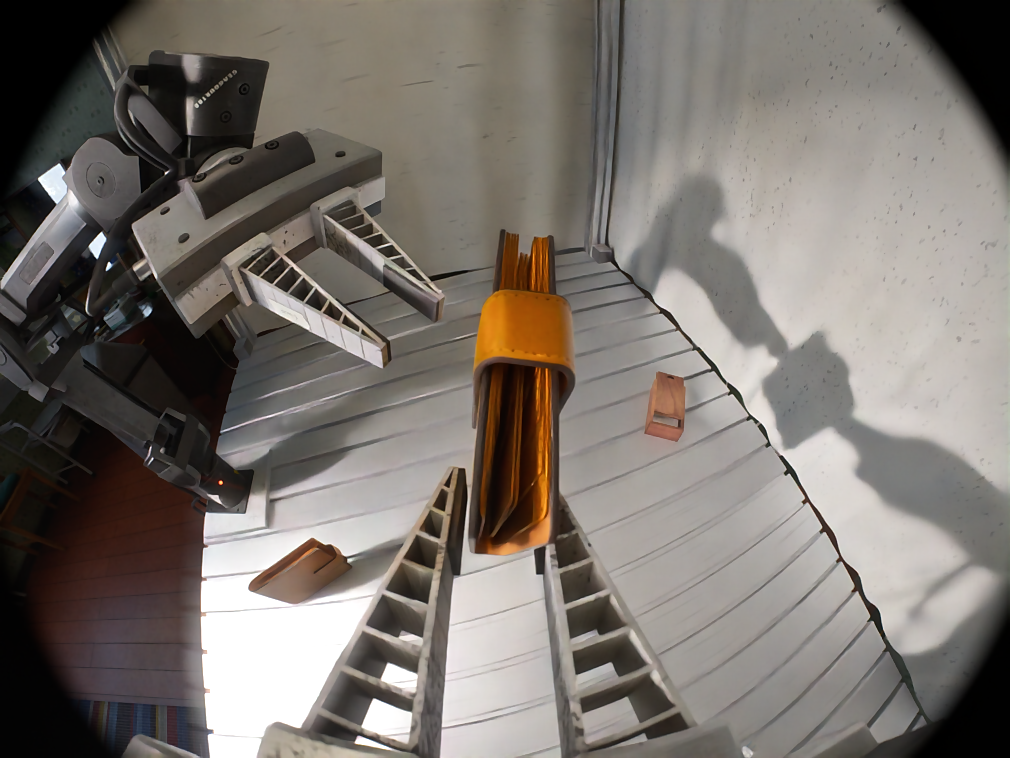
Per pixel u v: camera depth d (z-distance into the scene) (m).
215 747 0.180
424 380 0.592
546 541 0.064
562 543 0.078
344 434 0.523
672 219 0.570
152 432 0.281
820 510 0.379
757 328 0.461
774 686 0.238
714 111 0.366
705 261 0.528
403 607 0.060
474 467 0.067
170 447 0.313
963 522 0.154
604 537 0.407
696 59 0.327
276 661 0.284
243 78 0.109
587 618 0.063
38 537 0.685
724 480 0.441
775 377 0.441
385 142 0.535
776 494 0.414
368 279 0.739
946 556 0.167
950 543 0.166
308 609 0.349
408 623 0.063
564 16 0.413
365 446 0.509
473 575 0.393
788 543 0.361
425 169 0.613
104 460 1.281
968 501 0.148
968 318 0.139
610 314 0.690
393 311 0.729
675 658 0.293
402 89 0.467
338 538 0.410
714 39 0.281
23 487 0.677
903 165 0.156
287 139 0.125
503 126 0.585
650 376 0.578
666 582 0.359
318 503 0.443
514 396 0.083
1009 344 0.106
